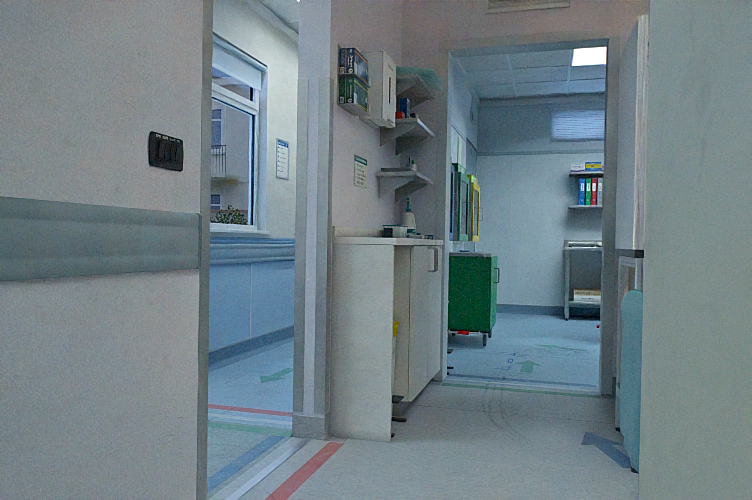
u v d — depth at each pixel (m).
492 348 5.072
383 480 2.225
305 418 2.682
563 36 3.599
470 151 7.216
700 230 0.261
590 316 7.444
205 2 1.689
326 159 2.644
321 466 2.352
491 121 7.767
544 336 5.785
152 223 1.455
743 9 0.214
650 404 0.358
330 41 2.640
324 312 2.653
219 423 2.877
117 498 1.386
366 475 2.269
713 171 0.245
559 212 7.544
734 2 0.223
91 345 1.297
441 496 2.093
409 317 3.030
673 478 0.300
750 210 0.203
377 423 2.657
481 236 7.815
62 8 1.202
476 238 6.342
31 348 1.147
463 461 2.432
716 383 0.235
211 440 2.634
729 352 0.221
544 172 7.590
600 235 7.413
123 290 1.391
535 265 7.630
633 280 3.051
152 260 1.456
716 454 0.233
